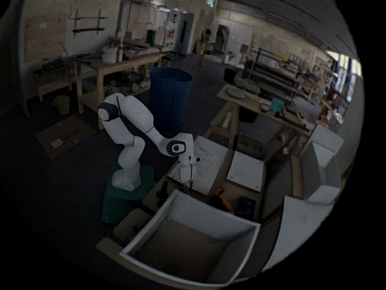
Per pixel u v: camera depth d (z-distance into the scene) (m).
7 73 2.222
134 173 1.017
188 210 0.654
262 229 0.669
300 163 0.833
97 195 1.271
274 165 2.027
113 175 1.131
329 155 0.721
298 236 0.312
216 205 0.888
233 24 8.938
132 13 3.895
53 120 2.004
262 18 8.762
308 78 5.960
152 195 0.900
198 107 3.235
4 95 2.042
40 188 1.048
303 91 6.131
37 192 0.985
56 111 2.203
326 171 0.704
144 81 2.802
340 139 0.649
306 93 6.009
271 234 0.524
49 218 0.812
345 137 1.247
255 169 1.169
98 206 1.170
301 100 5.644
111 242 0.554
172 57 3.329
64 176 1.317
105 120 0.779
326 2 1.360
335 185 0.458
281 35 8.589
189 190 0.911
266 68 3.966
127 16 3.821
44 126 1.834
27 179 1.036
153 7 4.156
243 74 4.802
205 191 0.966
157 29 5.180
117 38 3.481
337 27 1.973
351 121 1.137
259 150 2.275
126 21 3.880
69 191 1.191
